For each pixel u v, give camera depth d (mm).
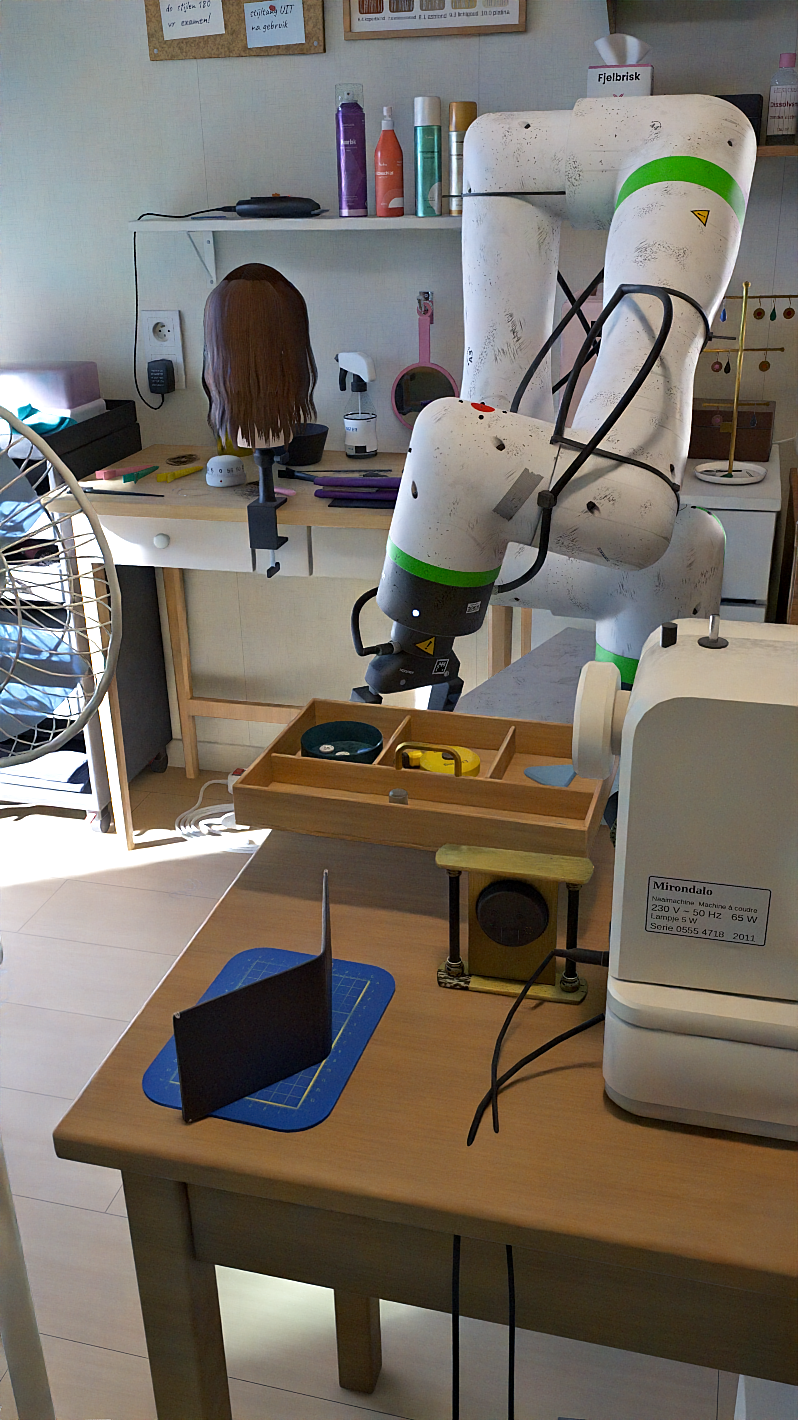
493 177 1264
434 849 951
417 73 2209
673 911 732
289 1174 747
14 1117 1861
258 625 2736
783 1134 751
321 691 2761
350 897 1026
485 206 1278
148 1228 834
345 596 2653
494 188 1267
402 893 1029
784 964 728
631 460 1017
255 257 2414
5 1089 1918
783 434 2292
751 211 2159
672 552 1323
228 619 2749
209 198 2391
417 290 2359
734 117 1197
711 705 675
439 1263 790
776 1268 678
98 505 2177
